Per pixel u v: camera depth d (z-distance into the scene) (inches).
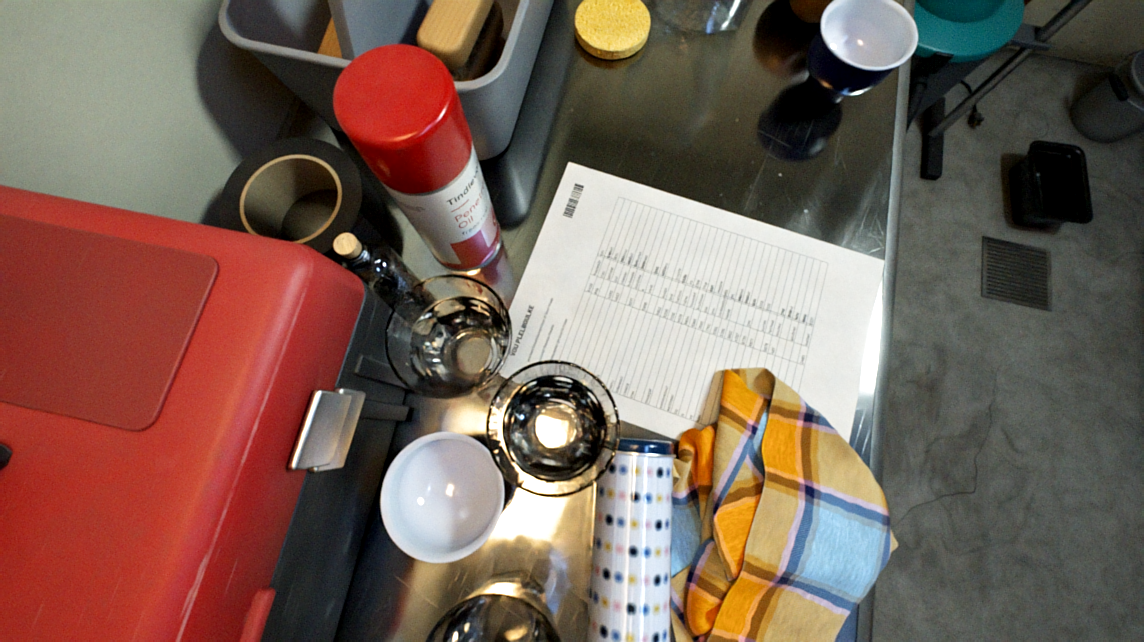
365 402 10.91
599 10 17.43
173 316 7.59
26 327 7.57
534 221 15.79
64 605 6.61
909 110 41.75
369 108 8.85
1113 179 55.33
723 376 14.40
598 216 15.80
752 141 16.51
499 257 15.47
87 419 7.19
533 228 15.72
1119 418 48.37
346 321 9.48
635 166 16.29
